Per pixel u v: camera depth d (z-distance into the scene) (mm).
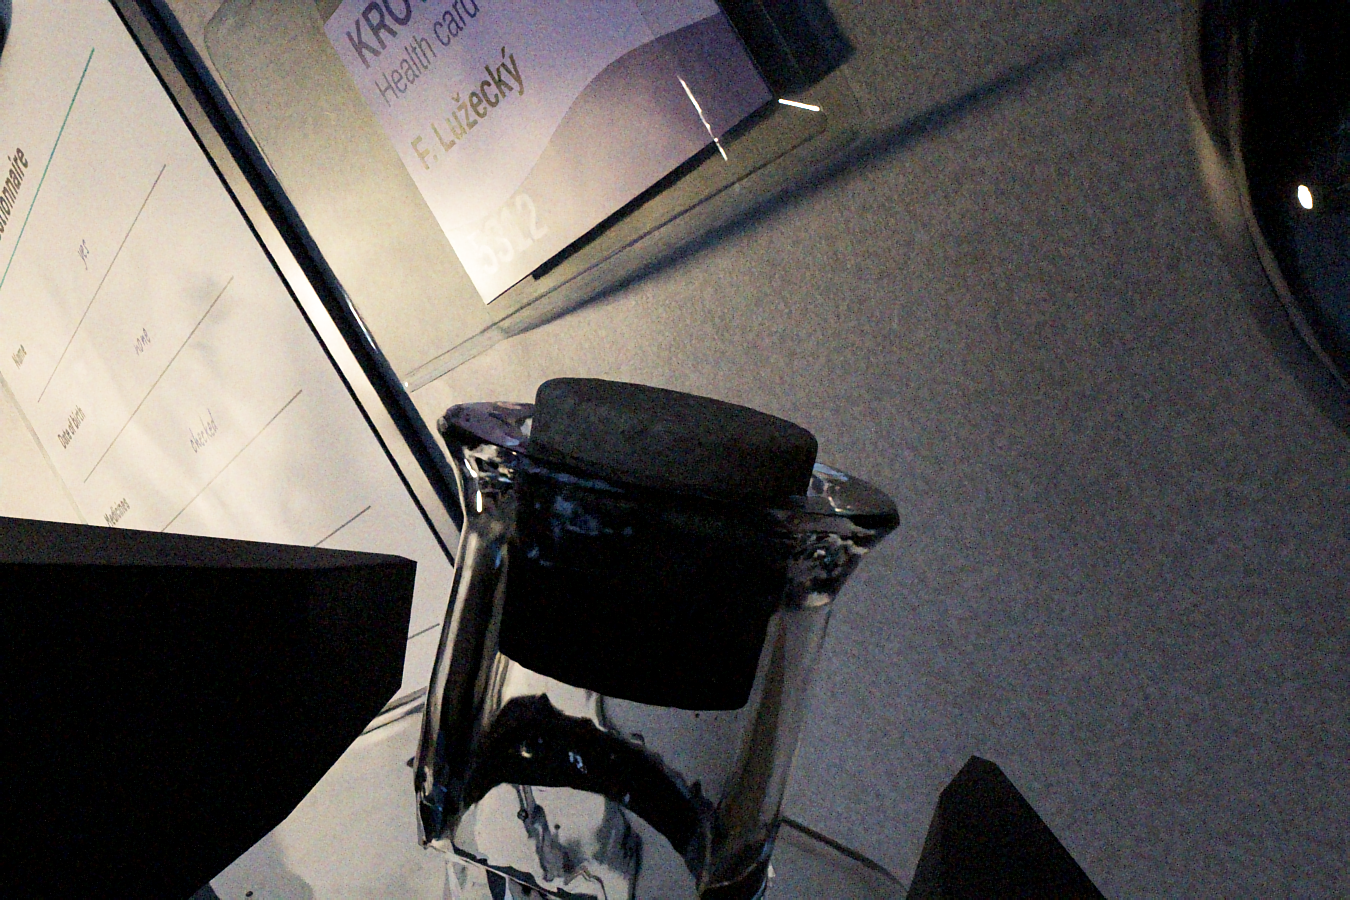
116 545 98
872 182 201
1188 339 169
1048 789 220
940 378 206
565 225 255
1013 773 225
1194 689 188
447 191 279
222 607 101
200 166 358
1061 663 208
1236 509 172
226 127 346
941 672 230
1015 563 208
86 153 409
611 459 101
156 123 367
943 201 192
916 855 253
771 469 99
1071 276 180
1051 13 166
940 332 202
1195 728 190
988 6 173
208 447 429
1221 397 168
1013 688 218
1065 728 212
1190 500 178
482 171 267
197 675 101
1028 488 200
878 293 209
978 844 77
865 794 259
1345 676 167
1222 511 174
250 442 404
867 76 194
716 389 248
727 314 238
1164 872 205
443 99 267
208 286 384
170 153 368
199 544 105
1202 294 164
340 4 280
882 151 197
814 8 196
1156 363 174
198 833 107
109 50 370
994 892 69
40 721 93
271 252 350
